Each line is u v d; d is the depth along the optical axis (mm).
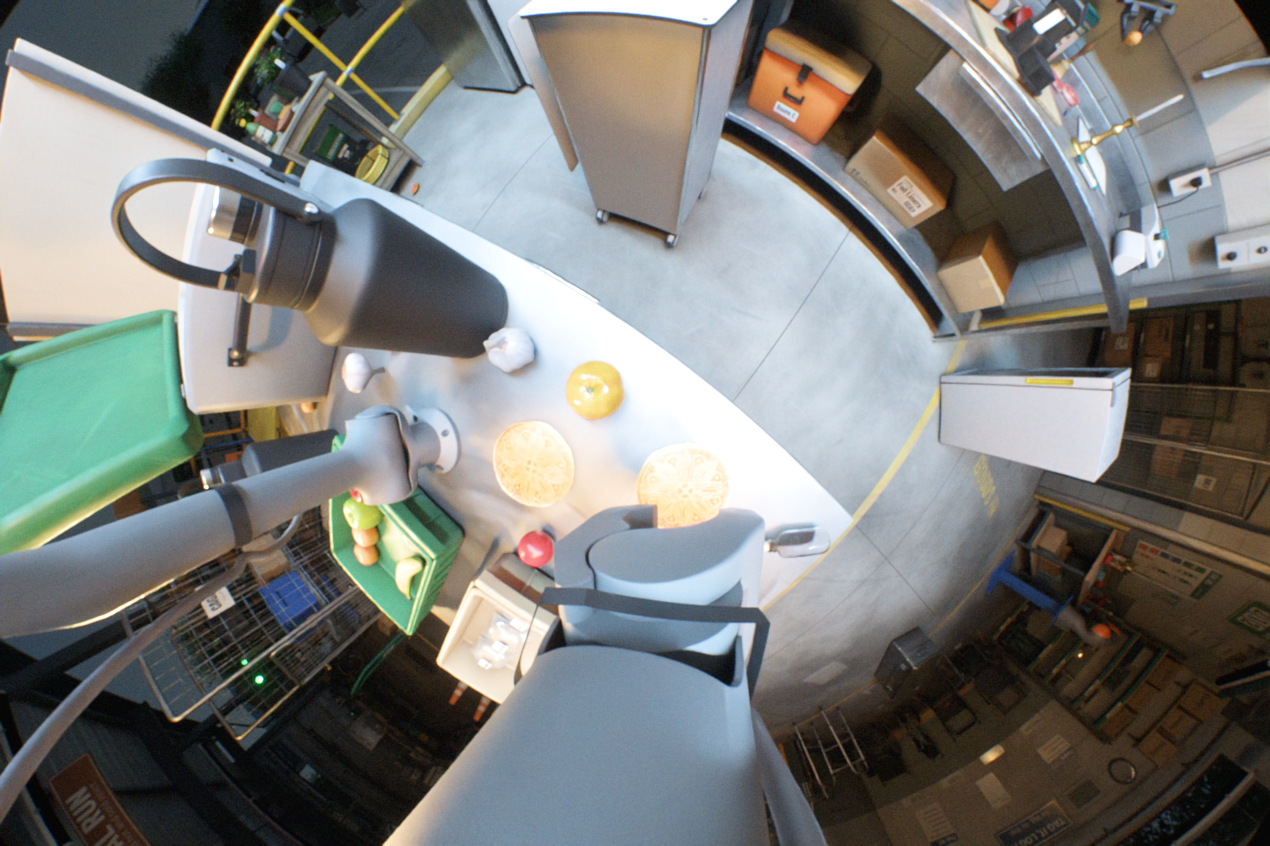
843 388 1004
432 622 1783
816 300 940
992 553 996
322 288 87
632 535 92
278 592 520
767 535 297
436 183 981
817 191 801
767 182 835
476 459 322
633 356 273
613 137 469
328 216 73
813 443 1076
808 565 300
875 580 1181
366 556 355
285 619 473
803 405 1049
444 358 299
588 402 238
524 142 895
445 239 264
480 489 331
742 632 80
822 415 1045
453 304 187
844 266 876
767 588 314
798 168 784
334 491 144
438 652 1947
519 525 335
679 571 62
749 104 575
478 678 351
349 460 165
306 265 70
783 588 312
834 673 1411
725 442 280
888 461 1033
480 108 831
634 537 90
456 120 858
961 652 1262
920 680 978
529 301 272
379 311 123
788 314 976
